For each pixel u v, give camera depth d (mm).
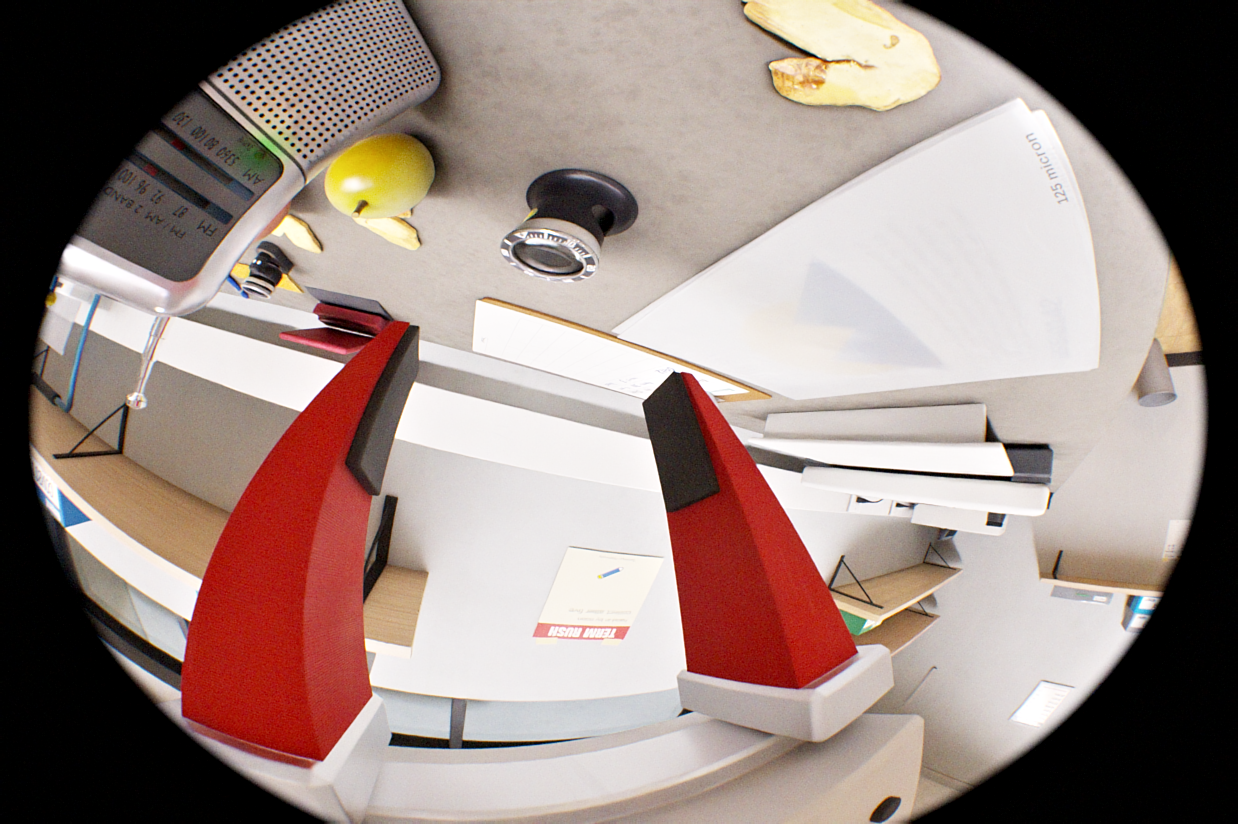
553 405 529
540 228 96
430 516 447
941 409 235
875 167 59
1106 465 440
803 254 118
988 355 127
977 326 109
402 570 406
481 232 153
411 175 77
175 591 184
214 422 301
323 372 366
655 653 574
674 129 69
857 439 320
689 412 62
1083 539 441
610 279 191
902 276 105
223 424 310
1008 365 124
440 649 417
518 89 54
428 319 339
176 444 255
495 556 478
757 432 675
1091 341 57
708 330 231
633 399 580
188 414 273
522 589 489
